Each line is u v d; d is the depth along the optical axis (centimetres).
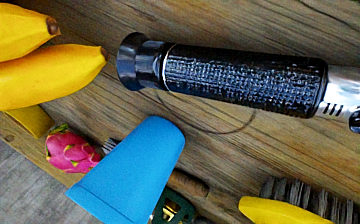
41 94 13.1
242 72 8.8
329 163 13.3
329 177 14.2
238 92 9.1
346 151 11.9
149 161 16.1
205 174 24.5
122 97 21.1
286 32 9.0
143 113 21.3
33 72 12.1
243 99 9.3
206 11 10.2
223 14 9.9
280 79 8.1
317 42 8.7
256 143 15.6
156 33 12.8
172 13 11.2
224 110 14.7
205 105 15.4
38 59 12.2
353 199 14.5
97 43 16.6
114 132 30.2
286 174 16.4
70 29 17.2
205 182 26.3
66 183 49.4
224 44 11.0
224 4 9.5
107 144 31.0
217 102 14.5
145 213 15.1
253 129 14.6
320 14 7.9
